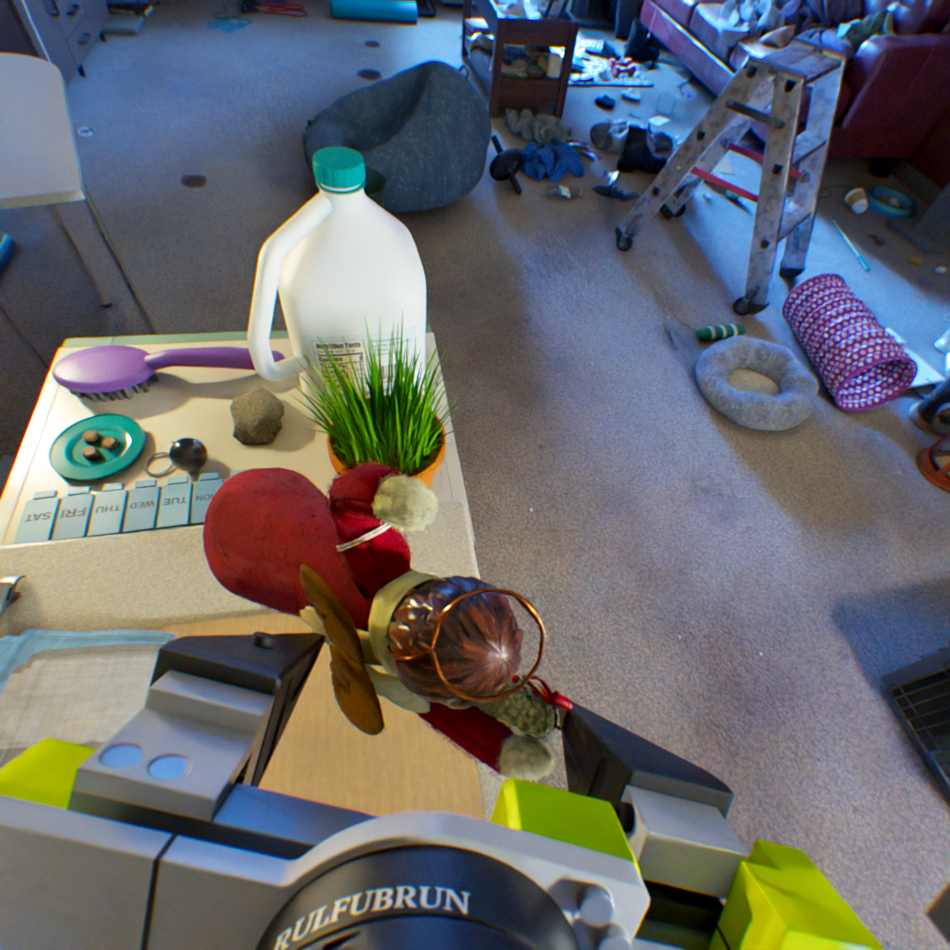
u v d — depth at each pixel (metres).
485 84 3.194
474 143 2.304
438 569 0.425
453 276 2.208
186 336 0.692
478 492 1.595
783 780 1.218
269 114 2.893
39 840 0.079
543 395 1.858
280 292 0.506
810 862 0.115
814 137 2.064
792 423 1.797
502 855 0.083
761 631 1.426
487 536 1.511
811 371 2.081
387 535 0.160
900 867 1.142
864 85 2.729
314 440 0.613
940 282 2.569
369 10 3.876
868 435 1.904
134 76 2.998
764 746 1.257
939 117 2.983
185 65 3.152
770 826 1.162
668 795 0.124
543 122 3.019
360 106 2.478
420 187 2.229
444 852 0.081
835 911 0.102
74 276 1.975
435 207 2.400
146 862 0.080
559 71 3.095
